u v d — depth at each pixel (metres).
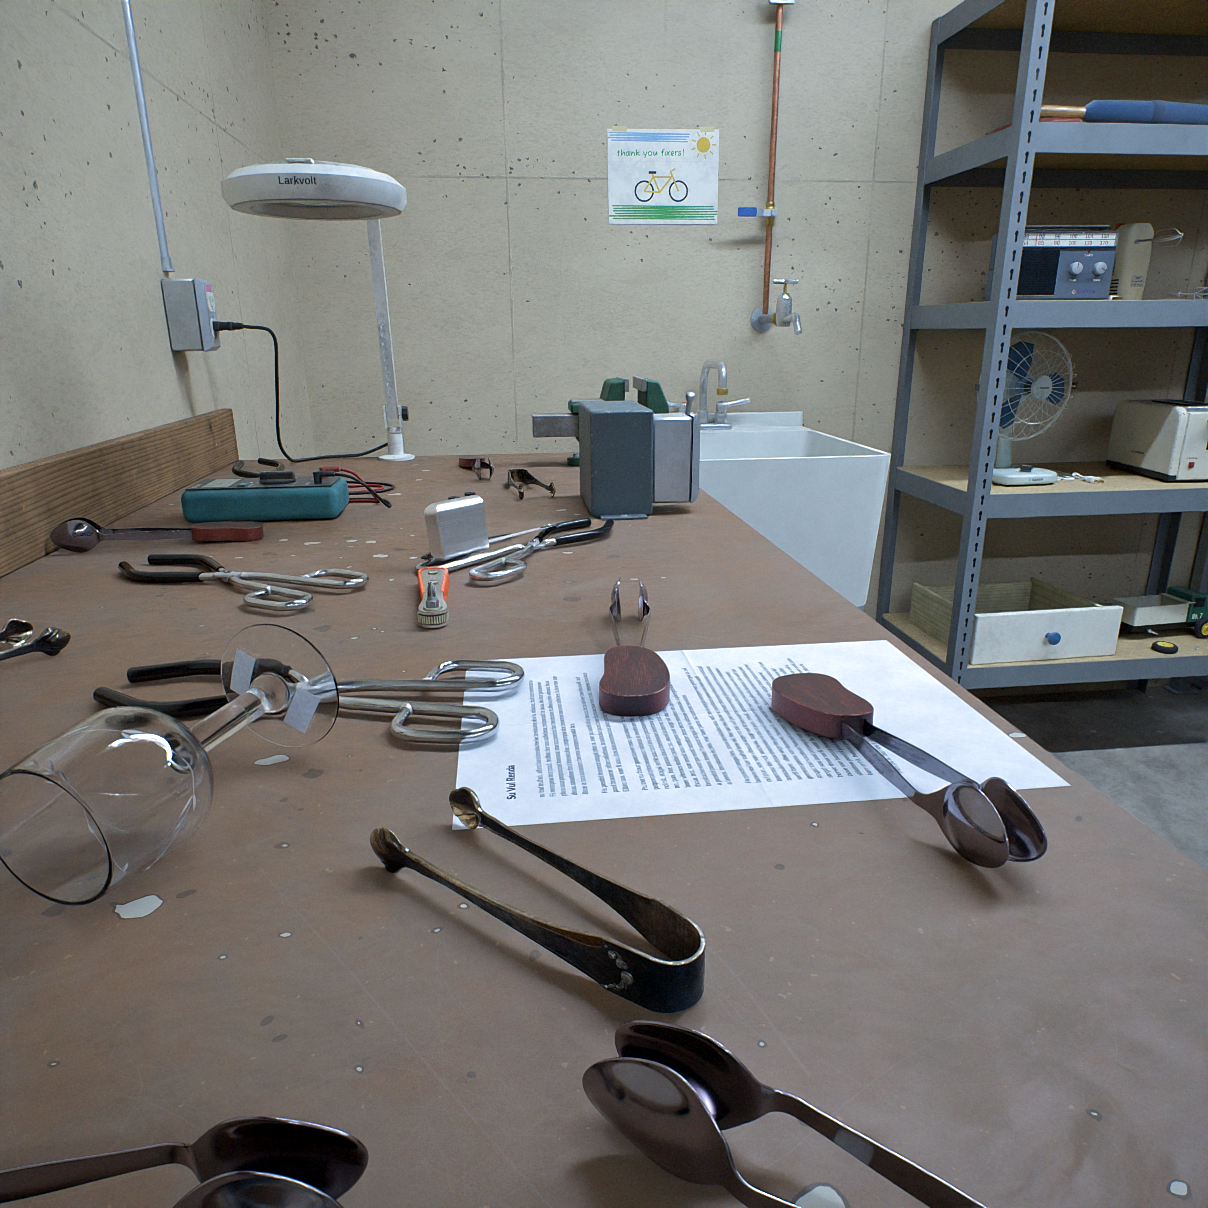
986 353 1.950
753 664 0.574
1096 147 1.820
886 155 2.207
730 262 2.242
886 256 2.284
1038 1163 0.230
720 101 2.123
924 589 2.417
